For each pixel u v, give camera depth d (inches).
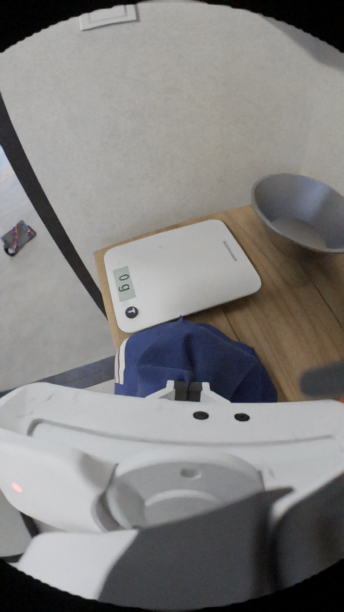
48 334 51.24
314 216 15.14
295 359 11.35
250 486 2.55
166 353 8.72
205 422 4.21
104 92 8.72
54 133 9.68
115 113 10.02
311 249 10.91
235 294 12.74
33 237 69.30
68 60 6.25
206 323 12.21
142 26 5.42
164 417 4.34
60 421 3.81
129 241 16.37
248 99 10.95
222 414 4.49
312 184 14.12
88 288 21.41
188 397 6.80
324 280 13.48
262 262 14.52
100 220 15.91
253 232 15.86
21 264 63.73
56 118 8.99
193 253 14.38
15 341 51.04
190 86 9.65
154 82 8.99
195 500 2.52
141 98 9.68
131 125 10.96
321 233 15.02
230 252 14.18
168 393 6.07
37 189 12.05
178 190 16.03
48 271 60.81
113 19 4.28
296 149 15.20
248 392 9.82
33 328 52.38
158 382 7.66
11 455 2.40
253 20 4.76
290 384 10.76
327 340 11.60
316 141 13.76
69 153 11.07
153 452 2.76
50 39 4.29
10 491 2.54
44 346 49.81
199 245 14.67
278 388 10.74
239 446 3.59
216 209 18.73
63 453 2.51
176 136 12.39
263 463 3.10
